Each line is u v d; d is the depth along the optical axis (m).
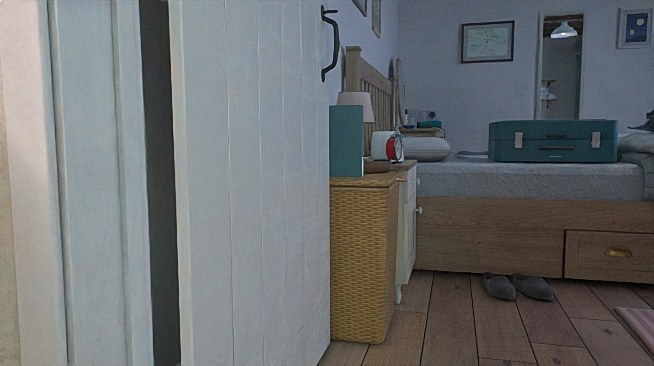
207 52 0.782
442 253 2.377
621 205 2.155
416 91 4.647
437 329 1.742
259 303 1.011
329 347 1.600
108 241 0.630
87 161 0.592
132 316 0.664
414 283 2.280
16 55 0.544
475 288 2.203
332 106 1.641
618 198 2.201
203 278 0.782
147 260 0.710
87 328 0.597
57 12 0.545
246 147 0.934
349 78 2.395
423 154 2.442
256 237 0.989
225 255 0.856
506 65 4.426
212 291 0.812
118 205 0.647
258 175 0.993
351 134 1.638
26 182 0.557
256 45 0.972
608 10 4.185
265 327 1.046
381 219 1.561
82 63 0.581
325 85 1.490
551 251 2.251
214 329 0.822
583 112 4.303
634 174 2.176
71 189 0.568
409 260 2.073
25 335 0.577
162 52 0.941
